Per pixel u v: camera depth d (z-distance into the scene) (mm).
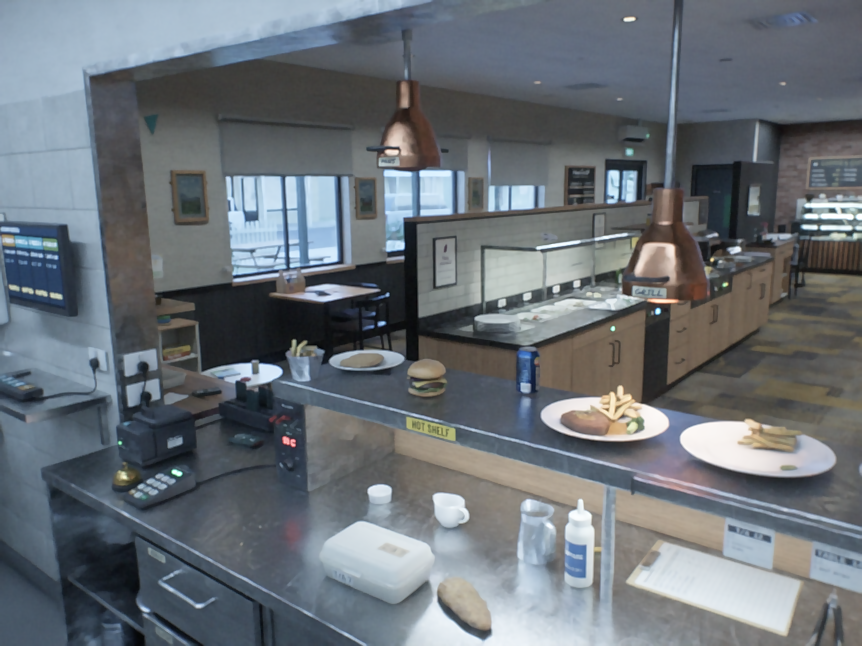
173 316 6236
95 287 2416
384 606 1466
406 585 1479
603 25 5464
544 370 4115
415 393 1841
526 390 1834
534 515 1684
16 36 2485
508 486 2030
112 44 2103
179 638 1837
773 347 7548
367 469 2172
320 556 1566
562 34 5769
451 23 5314
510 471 2017
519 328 4396
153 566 1861
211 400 2899
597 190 12638
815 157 15296
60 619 2961
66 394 2464
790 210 15757
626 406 1618
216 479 2115
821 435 4947
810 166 15351
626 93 9692
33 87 2466
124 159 2335
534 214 5350
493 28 5506
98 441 2589
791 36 6026
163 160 6006
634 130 13136
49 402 2375
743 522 1224
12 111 2602
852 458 1402
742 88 9385
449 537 1747
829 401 5698
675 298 1383
